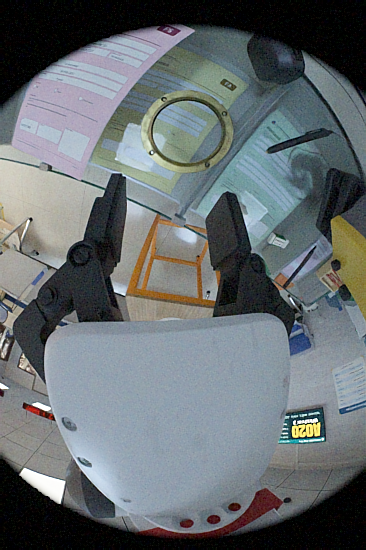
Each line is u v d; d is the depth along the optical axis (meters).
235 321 0.051
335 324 1.485
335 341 1.394
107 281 0.065
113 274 1.602
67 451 0.934
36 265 0.857
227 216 0.073
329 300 1.689
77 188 0.836
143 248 0.751
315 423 0.997
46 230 1.073
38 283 0.789
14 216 0.846
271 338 0.051
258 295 0.063
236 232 0.067
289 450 1.019
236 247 0.067
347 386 0.948
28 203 0.803
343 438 0.546
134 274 0.627
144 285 1.026
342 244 0.135
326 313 1.674
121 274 1.603
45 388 3.583
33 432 0.867
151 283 1.719
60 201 0.885
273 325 0.054
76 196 0.885
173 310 0.627
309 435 0.943
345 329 1.318
